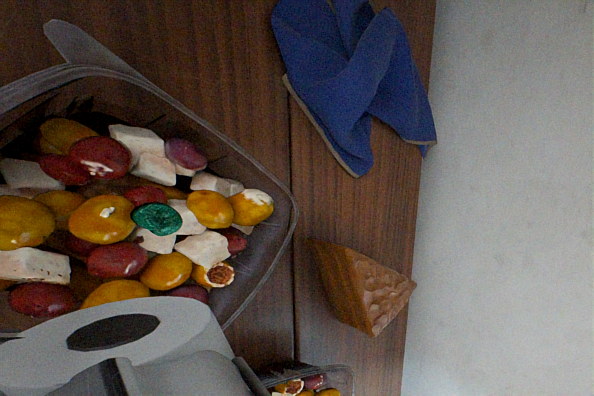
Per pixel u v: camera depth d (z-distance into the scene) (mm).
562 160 366
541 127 371
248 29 190
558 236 384
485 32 384
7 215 109
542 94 364
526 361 438
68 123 123
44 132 120
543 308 411
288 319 265
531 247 404
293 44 202
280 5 200
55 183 125
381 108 277
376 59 237
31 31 127
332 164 264
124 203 132
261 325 245
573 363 404
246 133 203
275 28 196
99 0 140
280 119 219
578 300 386
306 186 249
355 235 306
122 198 133
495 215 422
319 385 258
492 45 383
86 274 141
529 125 378
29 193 122
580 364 399
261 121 209
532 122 375
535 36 357
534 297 414
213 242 166
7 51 124
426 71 336
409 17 297
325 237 277
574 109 350
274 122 216
